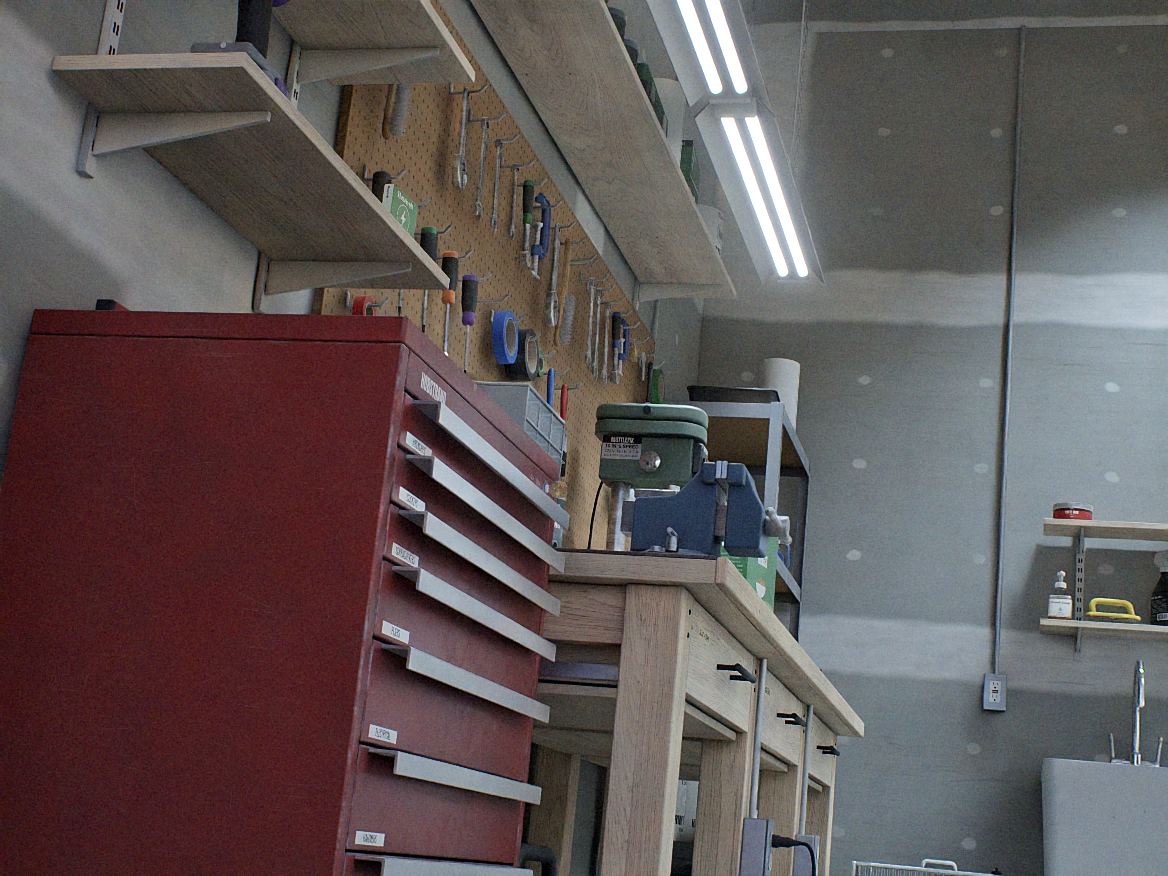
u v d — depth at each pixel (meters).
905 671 5.642
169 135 2.105
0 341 1.980
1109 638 5.520
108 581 1.886
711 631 2.825
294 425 1.882
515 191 3.672
